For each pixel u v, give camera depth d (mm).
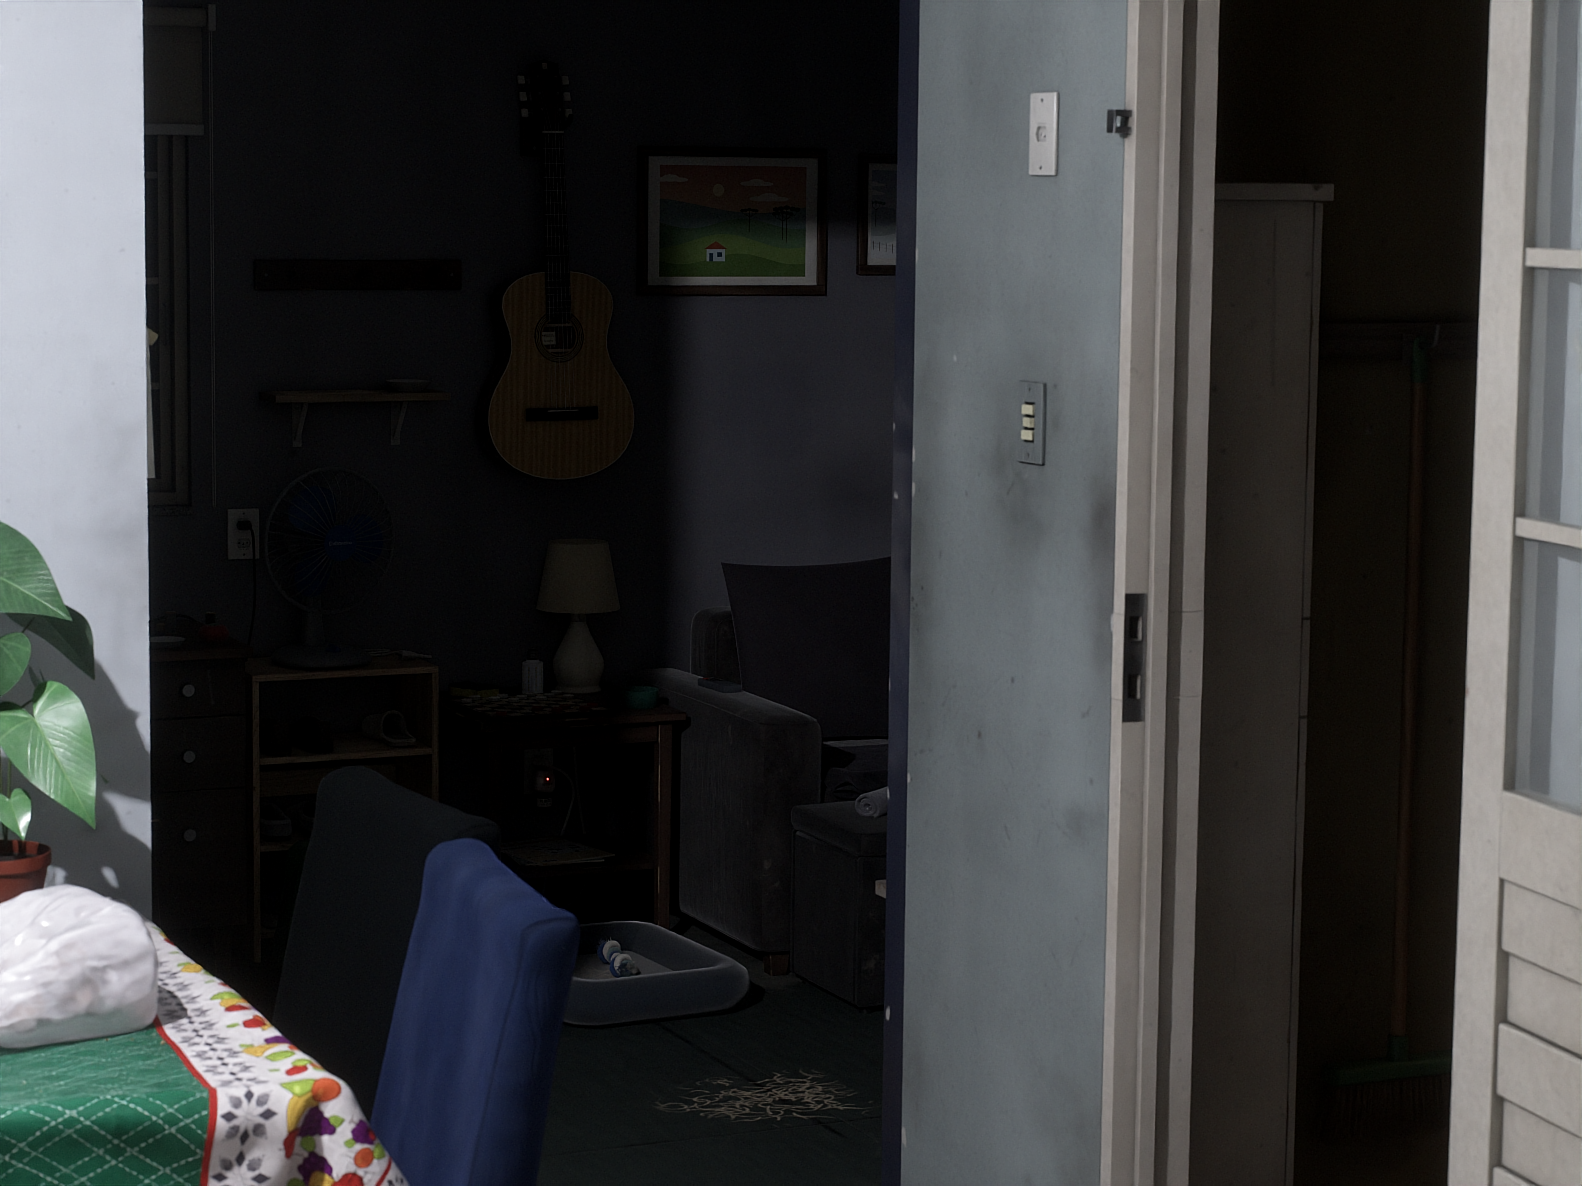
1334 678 5441
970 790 5087
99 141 4473
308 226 7756
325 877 4454
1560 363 3656
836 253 8323
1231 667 4948
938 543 5153
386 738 7742
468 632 8031
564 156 7997
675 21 8076
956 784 5129
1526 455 3728
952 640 5122
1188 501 4669
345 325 7819
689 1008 7100
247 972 7507
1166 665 4670
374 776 4458
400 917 4238
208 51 7613
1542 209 3698
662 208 8102
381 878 4307
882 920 7166
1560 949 3665
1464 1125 3867
